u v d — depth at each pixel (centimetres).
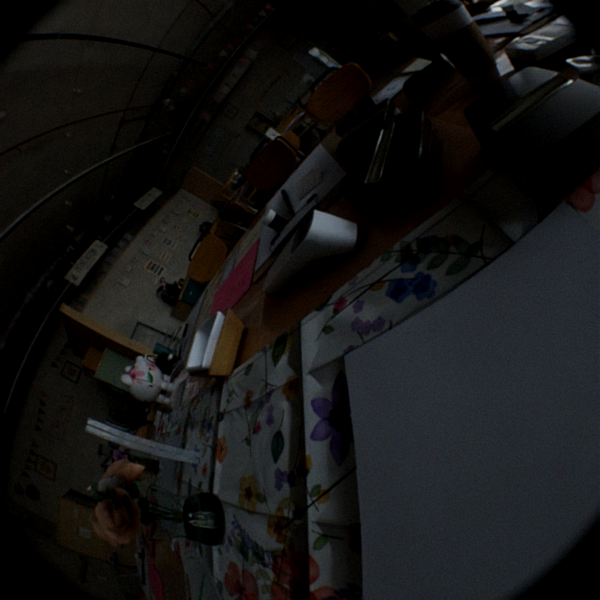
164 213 474.5
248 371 26.0
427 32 10.1
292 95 581.2
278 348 22.9
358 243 20.4
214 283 76.6
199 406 35.3
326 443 12.8
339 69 74.3
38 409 229.1
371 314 15.3
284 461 14.6
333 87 83.9
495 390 6.5
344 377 14.6
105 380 199.5
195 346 36.2
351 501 9.0
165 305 360.6
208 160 733.4
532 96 5.2
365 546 6.2
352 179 19.2
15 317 161.2
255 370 24.7
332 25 364.7
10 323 150.0
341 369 15.1
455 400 7.8
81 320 186.0
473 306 9.0
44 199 158.1
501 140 8.0
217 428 26.0
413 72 28.3
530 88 5.1
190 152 699.8
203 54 314.7
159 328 329.6
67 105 116.6
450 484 5.8
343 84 81.1
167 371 94.8
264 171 123.3
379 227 18.9
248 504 14.5
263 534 11.3
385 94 33.4
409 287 13.6
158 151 540.9
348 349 15.5
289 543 9.4
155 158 555.3
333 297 19.6
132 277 338.4
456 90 16.2
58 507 102.3
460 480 5.6
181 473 29.7
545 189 6.5
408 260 14.5
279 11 341.0
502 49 9.8
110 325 269.0
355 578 5.1
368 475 8.9
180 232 480.2
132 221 690.2
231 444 21.5
